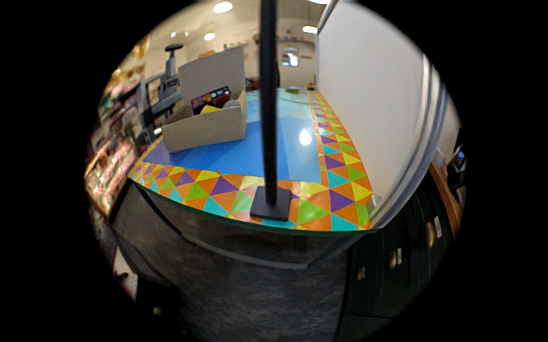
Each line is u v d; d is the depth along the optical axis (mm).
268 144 149
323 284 640
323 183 274
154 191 247
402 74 79
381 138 220
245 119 450
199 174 293
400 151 153
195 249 805
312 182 276
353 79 316
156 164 328
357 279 456
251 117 524
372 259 437
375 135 247
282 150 353
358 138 350
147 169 311
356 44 183
